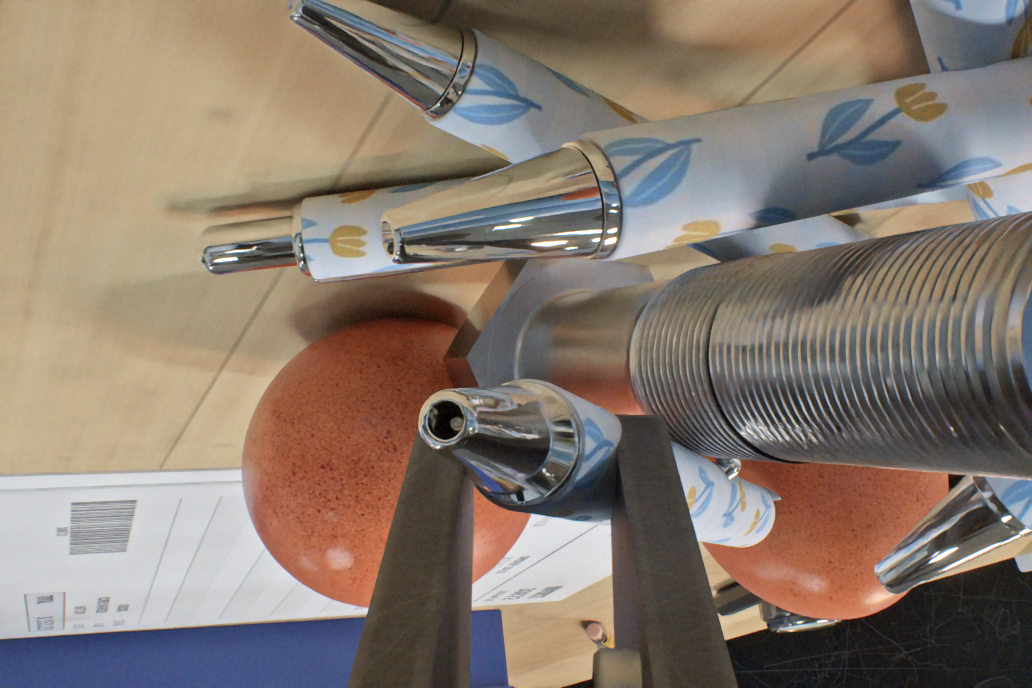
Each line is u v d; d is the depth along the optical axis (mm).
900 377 114
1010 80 125
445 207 106
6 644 501
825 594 222
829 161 117
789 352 129
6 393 241
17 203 172
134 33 139
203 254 176
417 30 135
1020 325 101
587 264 199
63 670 505
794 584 224
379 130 164
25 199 171
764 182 114
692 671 80
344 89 154
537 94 141
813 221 161
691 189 111
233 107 155
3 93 147
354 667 80
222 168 169
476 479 101
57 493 305
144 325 216
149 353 229
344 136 164
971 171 125
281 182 174
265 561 406
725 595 569
